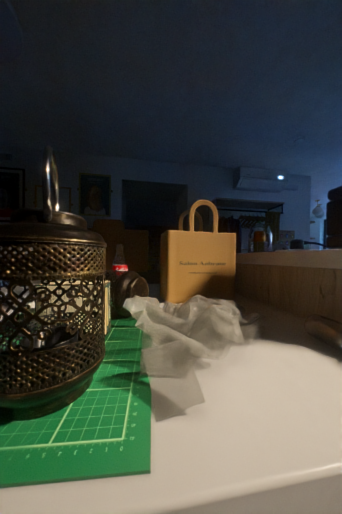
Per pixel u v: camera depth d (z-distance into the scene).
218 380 0.192
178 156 2.450
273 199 2.877
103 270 0.179
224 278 0.545
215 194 2.718
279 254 0.478
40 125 1.899
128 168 2.507
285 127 1.888
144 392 0.170
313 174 2.925
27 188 2.306
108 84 1.440
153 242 7.146
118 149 2.306
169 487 0.102
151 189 2.853
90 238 0.158
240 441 0.128
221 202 2.535
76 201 2.403
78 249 0.146
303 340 0.288
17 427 0.134
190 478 0.106
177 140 2.117
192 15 1.025
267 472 0.109
